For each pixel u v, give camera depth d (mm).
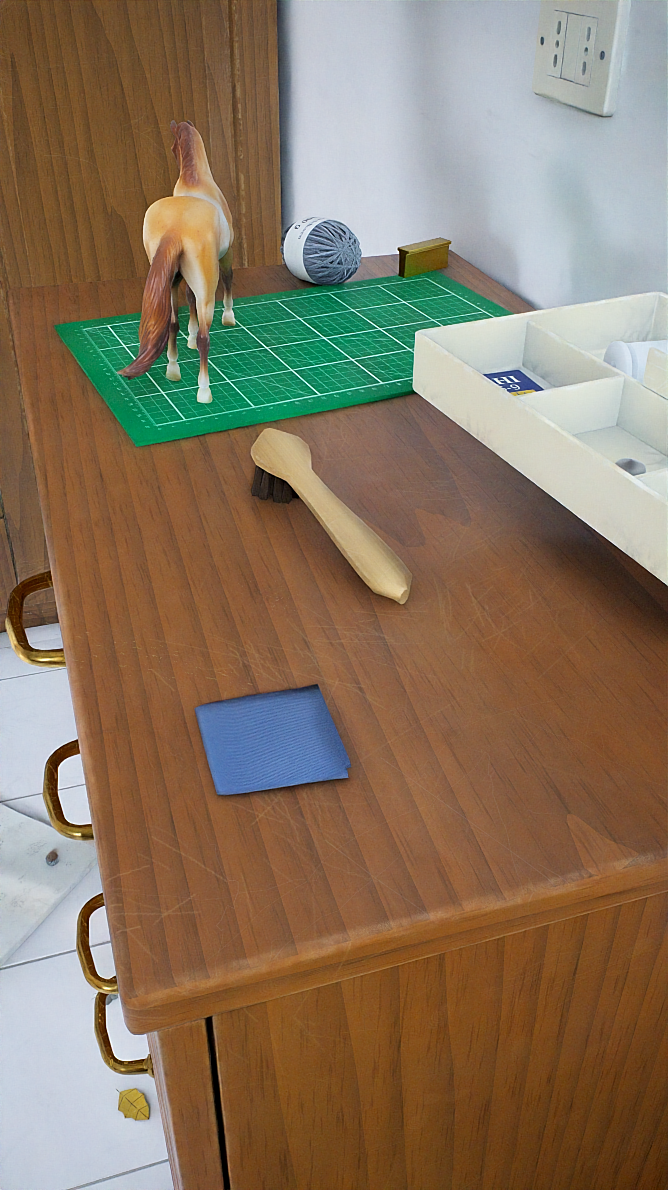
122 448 658
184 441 666
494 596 520
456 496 606
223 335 817
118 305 887
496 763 420
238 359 774
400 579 512
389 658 477
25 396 728
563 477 457
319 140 1418
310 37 1380
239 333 820
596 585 528
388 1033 402
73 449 657
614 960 424
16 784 1587
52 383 745
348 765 414
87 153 1463
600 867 375
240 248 1608
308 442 665
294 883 369
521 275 925
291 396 718
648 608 511
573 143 807
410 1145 459
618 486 422
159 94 1449
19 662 1839
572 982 423
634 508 416
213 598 518
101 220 1519
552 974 415
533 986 416
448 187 1042
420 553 554
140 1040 1233
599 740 431
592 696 455
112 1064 914
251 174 1546
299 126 1496
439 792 406
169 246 639
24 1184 1095
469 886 368
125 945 347
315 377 746
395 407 711
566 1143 508
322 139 1404
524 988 414
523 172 890
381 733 435
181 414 692
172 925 354
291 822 393
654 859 380
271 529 574
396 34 1103
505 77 892
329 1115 423
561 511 592
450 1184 494
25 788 1580
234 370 757
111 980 845
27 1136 1138
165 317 644
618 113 743
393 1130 447
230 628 497
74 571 538
